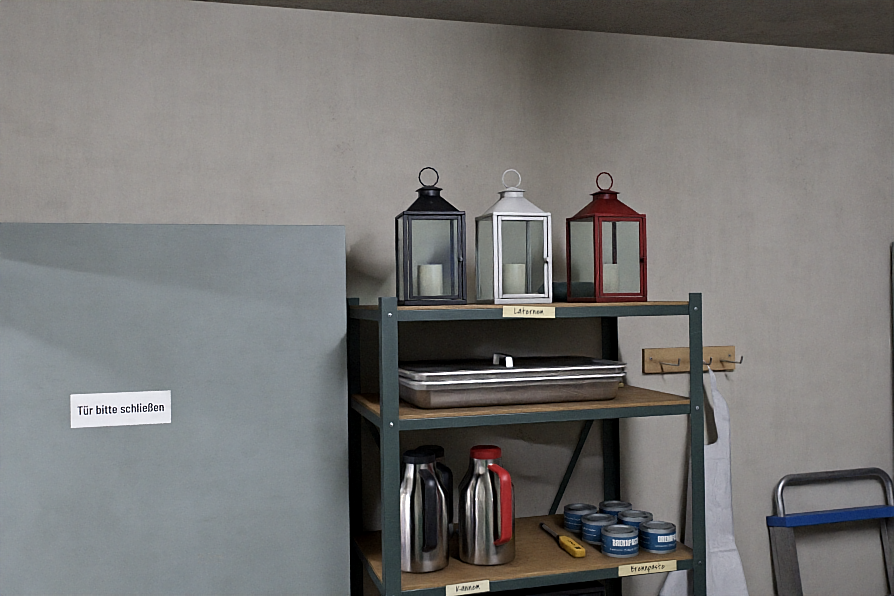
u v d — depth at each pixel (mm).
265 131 2198
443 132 2328
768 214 2607
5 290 1772
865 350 2699
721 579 2413
